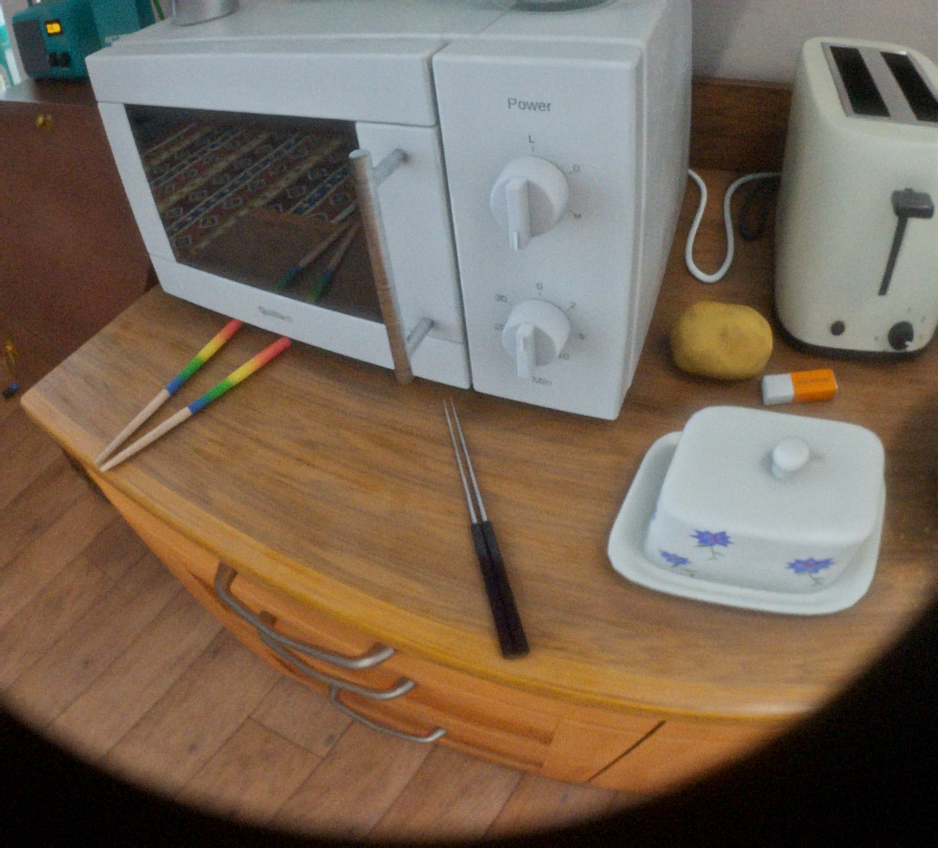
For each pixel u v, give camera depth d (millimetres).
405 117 370
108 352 553
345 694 676
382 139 385
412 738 511
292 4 531
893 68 470
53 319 787
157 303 623
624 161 315
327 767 685
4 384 1762
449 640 276
